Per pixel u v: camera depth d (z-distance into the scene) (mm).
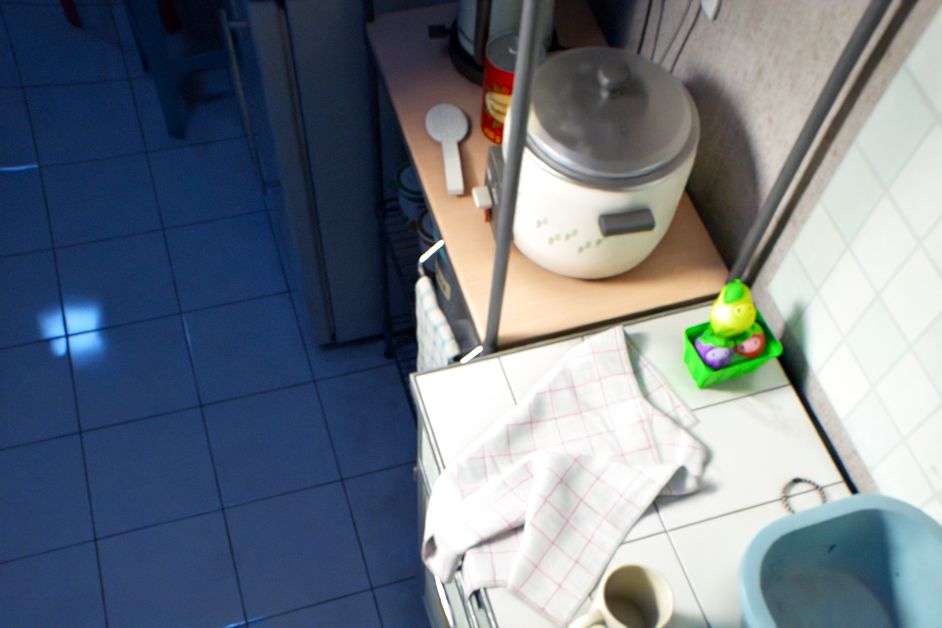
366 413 1945
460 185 1108
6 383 1925
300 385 1967
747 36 982
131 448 1872
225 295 2065
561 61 973
